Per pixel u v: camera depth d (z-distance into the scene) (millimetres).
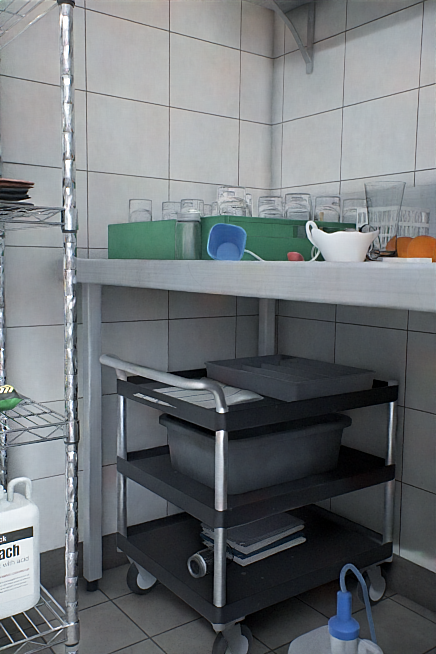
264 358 1847
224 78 1905
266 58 1991
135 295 1790
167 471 1584
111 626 1538
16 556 1279
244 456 1421
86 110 1660
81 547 1757
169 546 1622
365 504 1787
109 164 1710
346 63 1769
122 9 1696
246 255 1274
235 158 1954
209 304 1943
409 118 1612
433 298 735
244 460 1424
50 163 1615
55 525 1708
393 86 1647
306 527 1749
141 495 1859
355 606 1642
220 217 1243
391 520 1613
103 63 1676
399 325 1664
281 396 1485
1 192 1208
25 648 1453
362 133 1734
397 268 773
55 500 1702
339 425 1567
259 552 1556
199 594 1351
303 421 1745
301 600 1665
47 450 1676
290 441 1500
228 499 1404
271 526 1612
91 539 1675
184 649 1452
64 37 1157
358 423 1793
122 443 1626
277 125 2006
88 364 1628
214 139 1902
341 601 1084
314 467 1566
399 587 1704
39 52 1577
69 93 1167
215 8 1866
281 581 1454
